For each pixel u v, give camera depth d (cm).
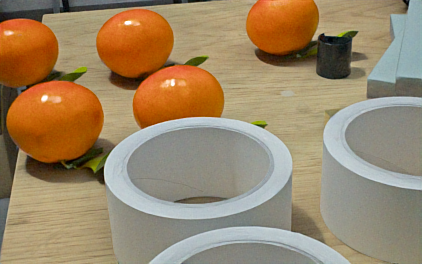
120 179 38.9
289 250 33.6
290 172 38.9
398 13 70.6
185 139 43.6
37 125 46.0
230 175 44.5
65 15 73.2
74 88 47.3
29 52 56.0
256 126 43.2
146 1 277.8
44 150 46.8
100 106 48.6
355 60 61.9
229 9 73.0
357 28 67.8
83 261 40.8
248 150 42.7
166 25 58.4
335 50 57.8
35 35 56.3
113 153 41.1
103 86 59.4
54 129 46.0
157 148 43.0
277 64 61.8
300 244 33.8
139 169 42.3
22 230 43.4
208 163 44.5
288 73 60.2
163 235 36.5
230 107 55.6
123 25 56.8
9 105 191.8
